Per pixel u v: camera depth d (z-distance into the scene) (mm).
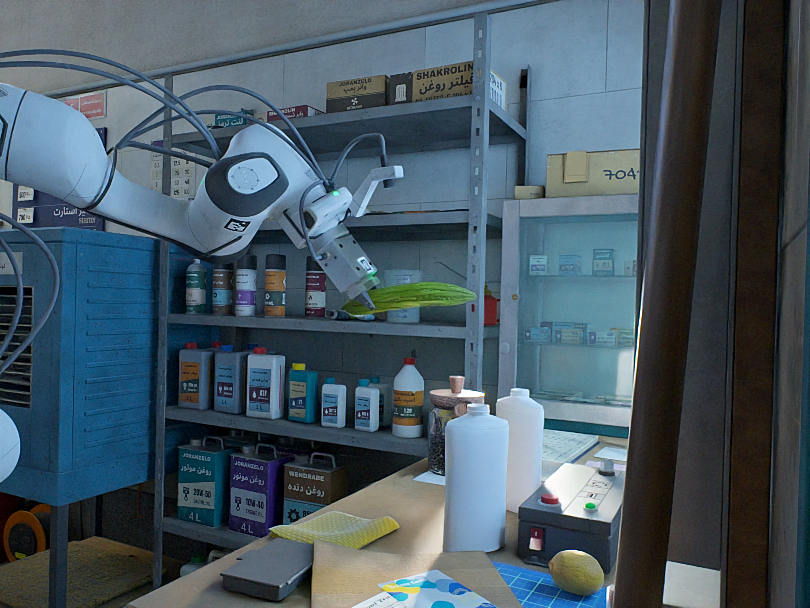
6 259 2001
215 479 2069
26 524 2750
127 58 2830
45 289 1911
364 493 1014
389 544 803
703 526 432
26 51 710
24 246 1959
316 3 2362
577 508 773
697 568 632
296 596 656
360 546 781
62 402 1886
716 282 429
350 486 2271
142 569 2335
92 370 1973
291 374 1950
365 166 2248
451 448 776
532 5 1973
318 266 2003
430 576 697
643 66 451
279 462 2013
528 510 769
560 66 1933
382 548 790
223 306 2078
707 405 432
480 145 1605
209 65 2581
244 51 2484
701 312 434
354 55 2271
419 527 867
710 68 345
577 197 1530
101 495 2755
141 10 2790
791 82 382
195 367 2108
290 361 2395
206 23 2614
